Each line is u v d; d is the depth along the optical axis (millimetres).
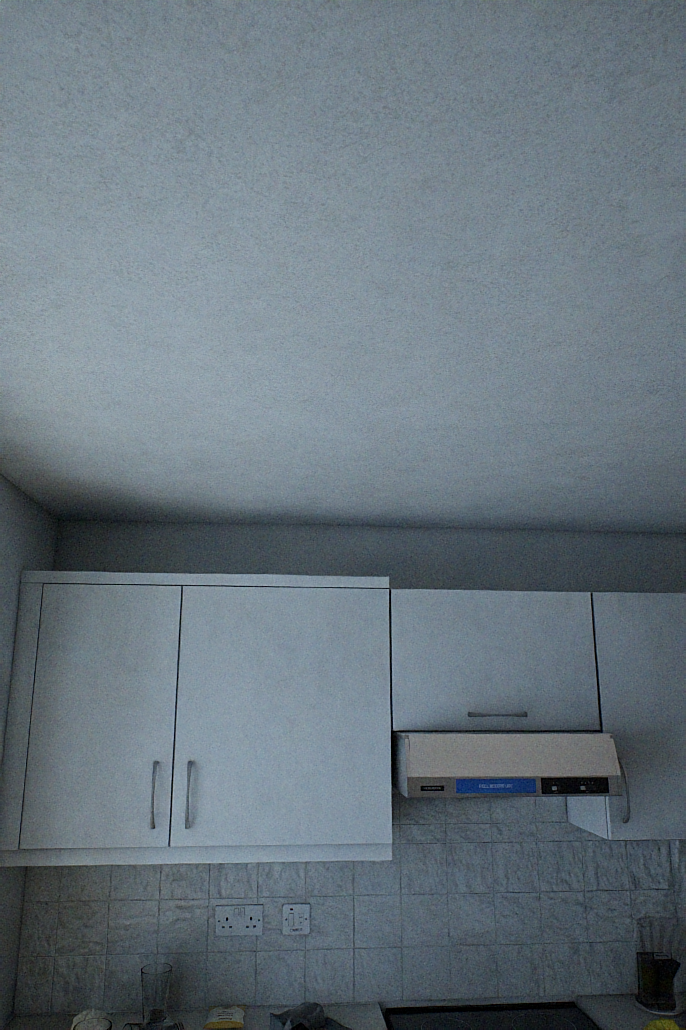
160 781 2060
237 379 1368
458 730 2166
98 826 2021
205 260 987
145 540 2526
